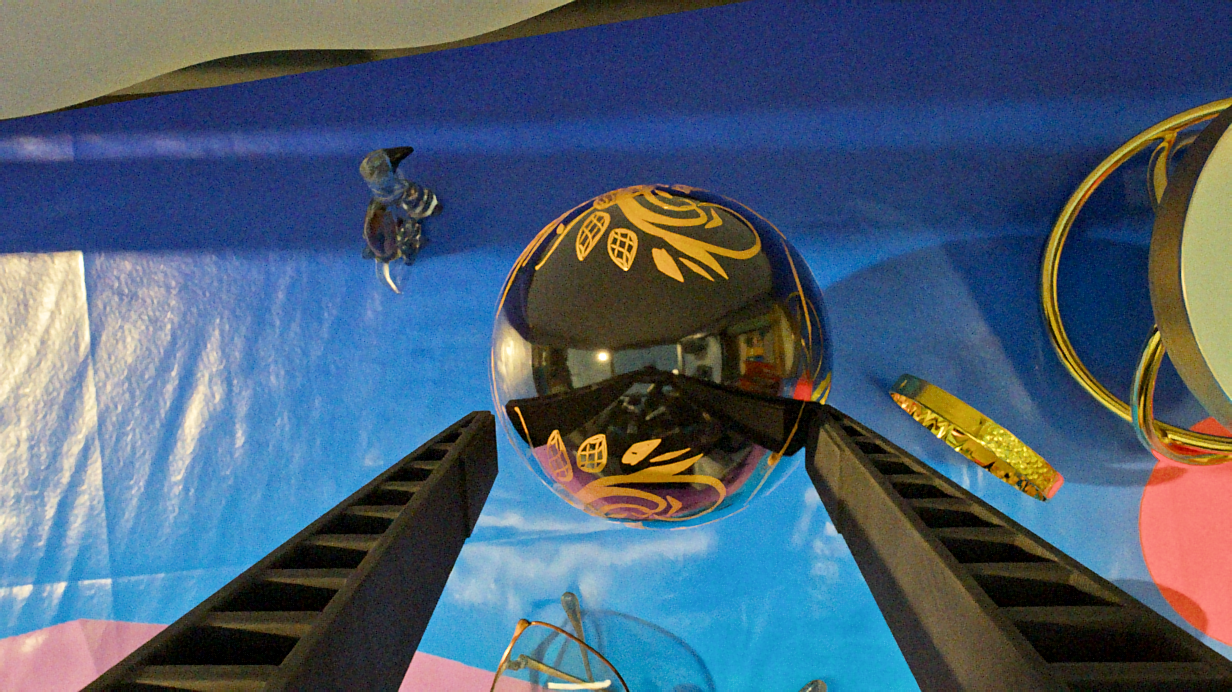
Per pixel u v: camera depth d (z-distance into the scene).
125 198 0.333
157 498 0.328
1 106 0.327
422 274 0.319
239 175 0.328
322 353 0.322
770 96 0.307
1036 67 0.297
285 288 0.325
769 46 0.307
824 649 0.298
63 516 0.332
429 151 0.320
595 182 0.313
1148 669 0.075
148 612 0.327
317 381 0.322
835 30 0.305
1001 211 0.296
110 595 0.329
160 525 0.327
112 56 0.310
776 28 0.307
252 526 0.323
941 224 0.298
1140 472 0.288
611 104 0.313
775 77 0.307
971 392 0.295
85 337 0.333
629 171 0.311
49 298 0.336
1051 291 0.288
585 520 0.309
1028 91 0.297
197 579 0.325
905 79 0.302
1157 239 0.214
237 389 0.326
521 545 0.311
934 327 0.298
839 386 0.301
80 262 0.335
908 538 0.110
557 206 0.314
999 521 0.110
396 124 0.322
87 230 0.335
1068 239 0.294
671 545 0.305
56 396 0.334
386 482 0.134
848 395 0.300
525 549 0.311
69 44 0.295
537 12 0.315
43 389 0.335
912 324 0.298
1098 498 0.290
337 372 0.321
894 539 0.116
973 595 0.090
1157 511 0.287
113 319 0.332
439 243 0.319
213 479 0.325
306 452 0.322
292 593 0.100
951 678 0.095
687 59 0.310
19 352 0.336
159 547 0.327
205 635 0.089
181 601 0.325
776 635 0.300
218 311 0.328
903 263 0.299
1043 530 0.291
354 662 0.094
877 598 0.126
